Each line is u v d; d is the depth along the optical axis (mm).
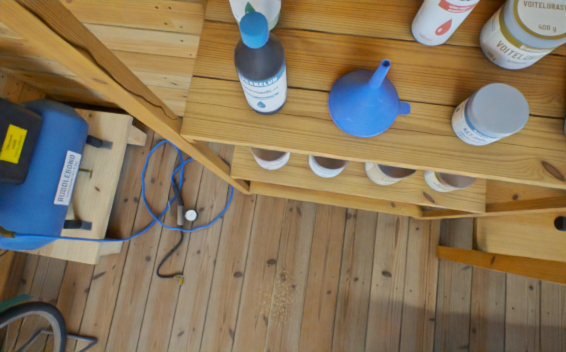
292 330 1346
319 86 509
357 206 1305
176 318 1384
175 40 827
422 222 1394
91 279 1441
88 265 1450
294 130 498
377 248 1385
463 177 796
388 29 520
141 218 1475
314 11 534
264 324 1357
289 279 1384
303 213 1433
